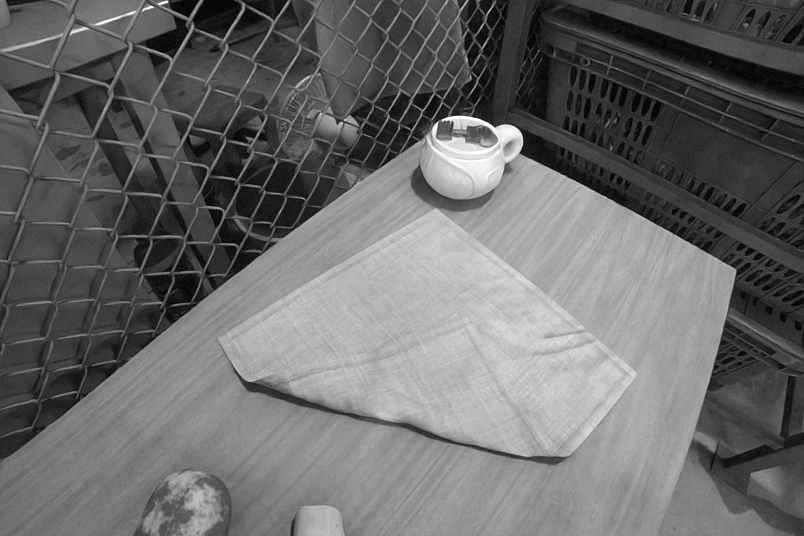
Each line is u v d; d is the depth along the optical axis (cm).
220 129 114.6
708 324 39.1
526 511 28.5
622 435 32.1
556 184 53.3
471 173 45.7
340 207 49.8
